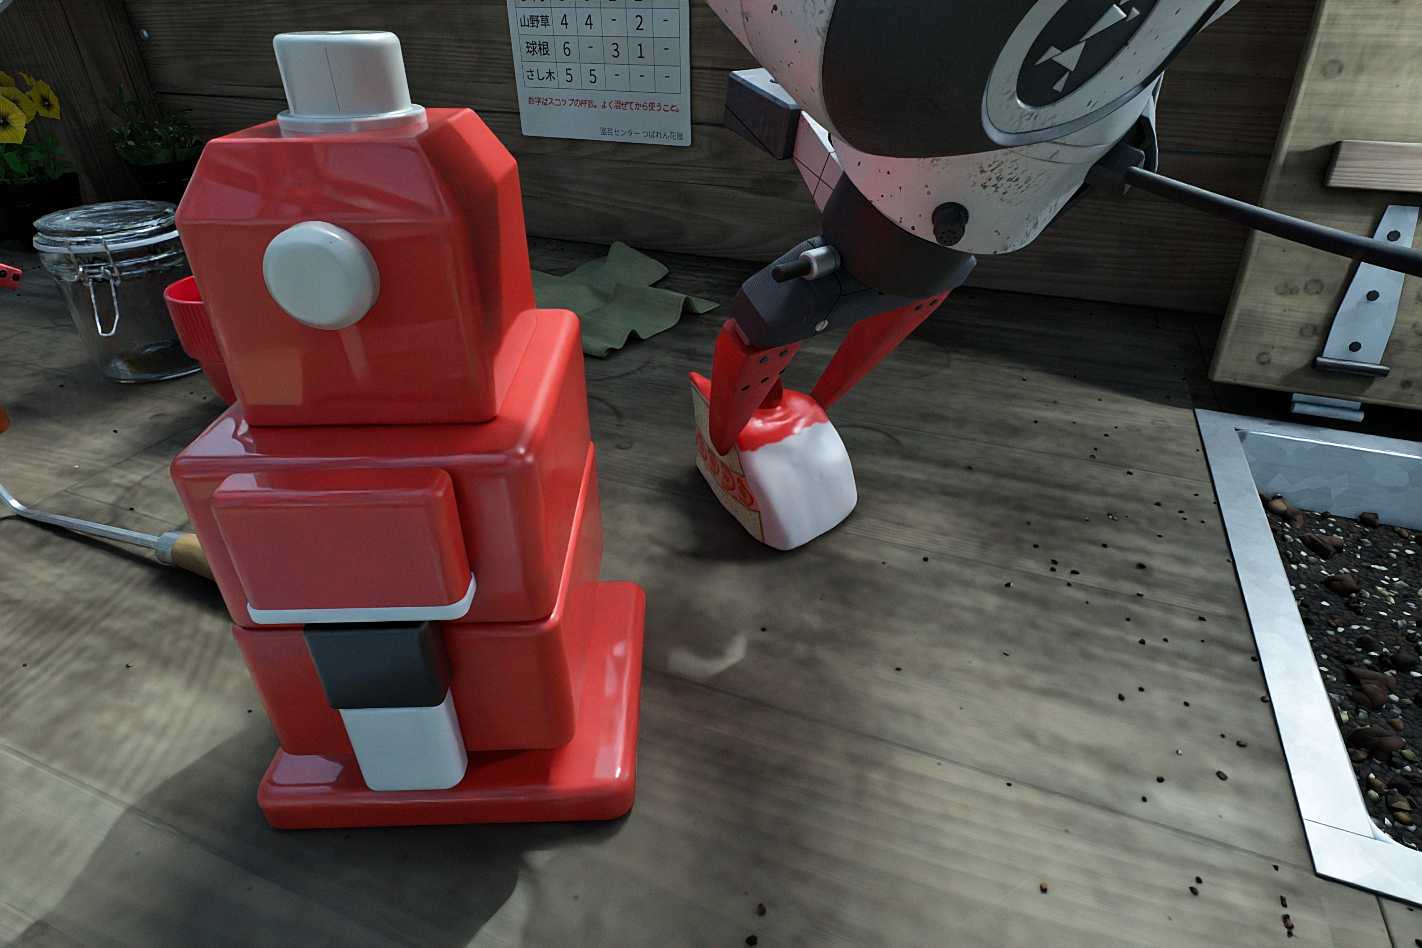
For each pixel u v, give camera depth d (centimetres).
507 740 26.1
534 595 23.1
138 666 35.4
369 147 19.2
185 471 20.6
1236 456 50.7
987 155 23.5
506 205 24.0
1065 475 49.1
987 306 75.3
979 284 79.3
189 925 25.6
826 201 32.6
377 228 19.3
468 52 87.9
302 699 24.8
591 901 26.2
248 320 20.4
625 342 67.8
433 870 27.2
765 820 28.8
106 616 38.2
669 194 87.1
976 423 55.0
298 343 20.8
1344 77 48.3
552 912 25.9
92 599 39.3
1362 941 25.1
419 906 26.1
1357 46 47.7
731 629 37.4
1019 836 28.2
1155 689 34.1
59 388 60.2
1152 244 71.9
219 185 19.1
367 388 21.5
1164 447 52.1
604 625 34.9
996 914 25.8
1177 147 67.6
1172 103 66.3
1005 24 13.7
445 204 19.3
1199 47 63.8
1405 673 40.7
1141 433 53.7
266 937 25.3
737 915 25.8
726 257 88.2
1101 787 29.9
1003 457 51.0
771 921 25.7
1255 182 66.8
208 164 19.1
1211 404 57.5
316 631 21.5
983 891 26.5
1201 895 26.4
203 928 25.5
